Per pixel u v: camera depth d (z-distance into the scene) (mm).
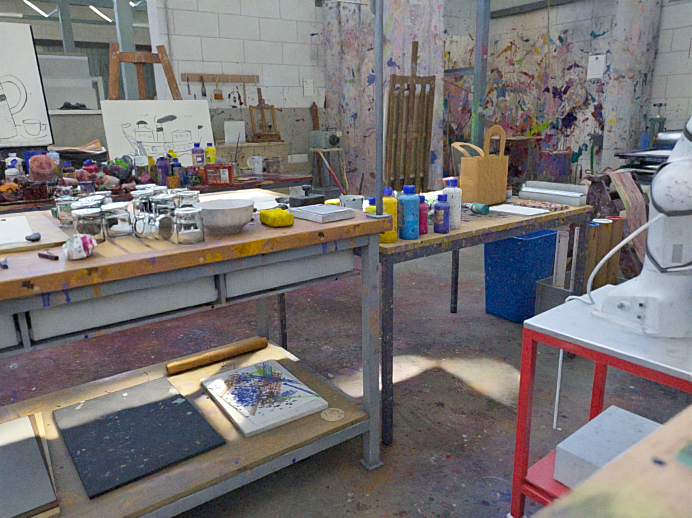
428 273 3951
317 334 2894
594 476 459
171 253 1214
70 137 5202
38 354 2730
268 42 6173
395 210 1755
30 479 1429
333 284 3745
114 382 1984
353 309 3254
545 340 1262
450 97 7998
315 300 3428
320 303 3371
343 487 1701
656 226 1167
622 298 1260
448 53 7797
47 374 2512
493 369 2456
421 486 1698
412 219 1788
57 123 5115
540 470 1426
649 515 414
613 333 1215
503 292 3003
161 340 2864
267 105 5998
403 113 4864
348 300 3414
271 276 1482
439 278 3825
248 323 3072
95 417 1733
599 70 6738
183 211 1278
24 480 1425
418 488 1689
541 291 2727
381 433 1983
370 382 1705
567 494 439
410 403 2184
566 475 1357
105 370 2537
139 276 1211
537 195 2510
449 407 2148
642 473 462
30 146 3553
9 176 3105
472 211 2264
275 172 4040
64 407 1799
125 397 1853
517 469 1397
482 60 4604
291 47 6352
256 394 1841
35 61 3590
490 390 2272
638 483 450
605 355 1153
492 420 2051
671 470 465
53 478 1443
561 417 2062
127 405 1801
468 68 4914
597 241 2595
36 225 1512
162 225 1323
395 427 2019
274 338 2855
